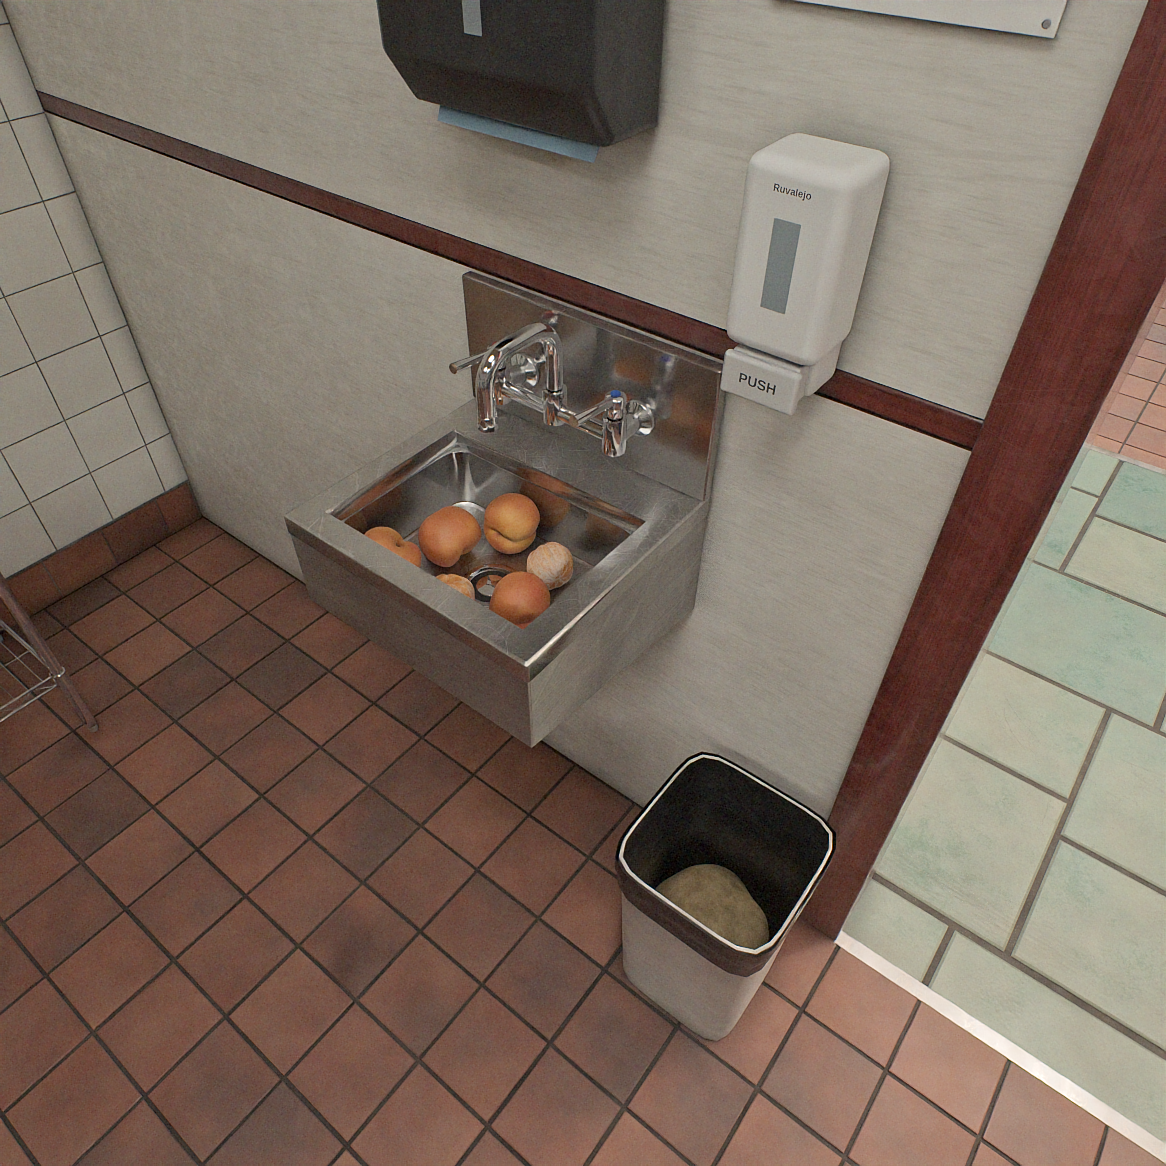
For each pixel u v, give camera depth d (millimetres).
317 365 1633
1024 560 930
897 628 1106
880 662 1157
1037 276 776
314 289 1499
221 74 1331
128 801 1810
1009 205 759
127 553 2332
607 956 1582
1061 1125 1391
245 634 2153
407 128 1153
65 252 1888
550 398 1134
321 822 1777
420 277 1306
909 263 840
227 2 1234
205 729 1945
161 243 1746
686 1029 1493
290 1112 1399
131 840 1746
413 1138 1373
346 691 2025
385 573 1062
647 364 1089
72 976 1552
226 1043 1473
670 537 1122
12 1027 1490
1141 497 2569
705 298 1009
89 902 1652
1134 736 1942
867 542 1060
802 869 1394
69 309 1946
